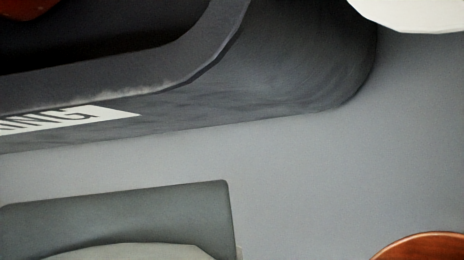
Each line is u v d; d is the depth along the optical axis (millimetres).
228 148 582
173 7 613
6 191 657
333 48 502
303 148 559
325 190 548
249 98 509
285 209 557
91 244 87
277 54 466
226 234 87
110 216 89
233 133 583
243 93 497
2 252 87
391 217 527
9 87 460
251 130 577
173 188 92
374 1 379
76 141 618
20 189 652
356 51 522
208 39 412
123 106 518
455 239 429
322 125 556
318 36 486
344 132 549
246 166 574
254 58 455
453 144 518
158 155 605
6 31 677
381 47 548
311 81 504
